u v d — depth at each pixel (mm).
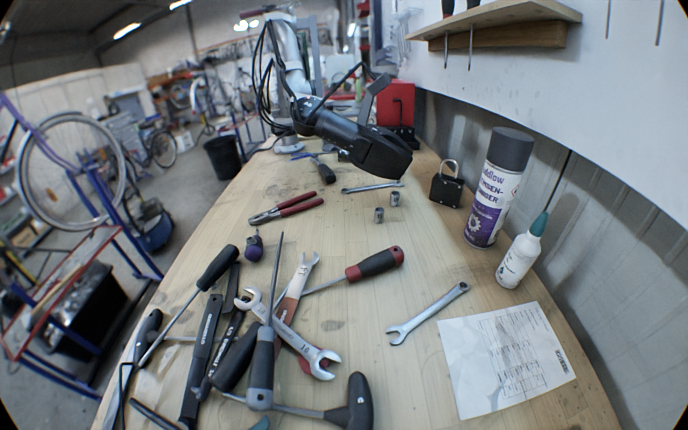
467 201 470
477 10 212
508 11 174
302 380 208
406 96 731
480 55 344
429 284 305
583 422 105
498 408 154
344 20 6237
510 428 134
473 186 720
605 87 126
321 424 168
